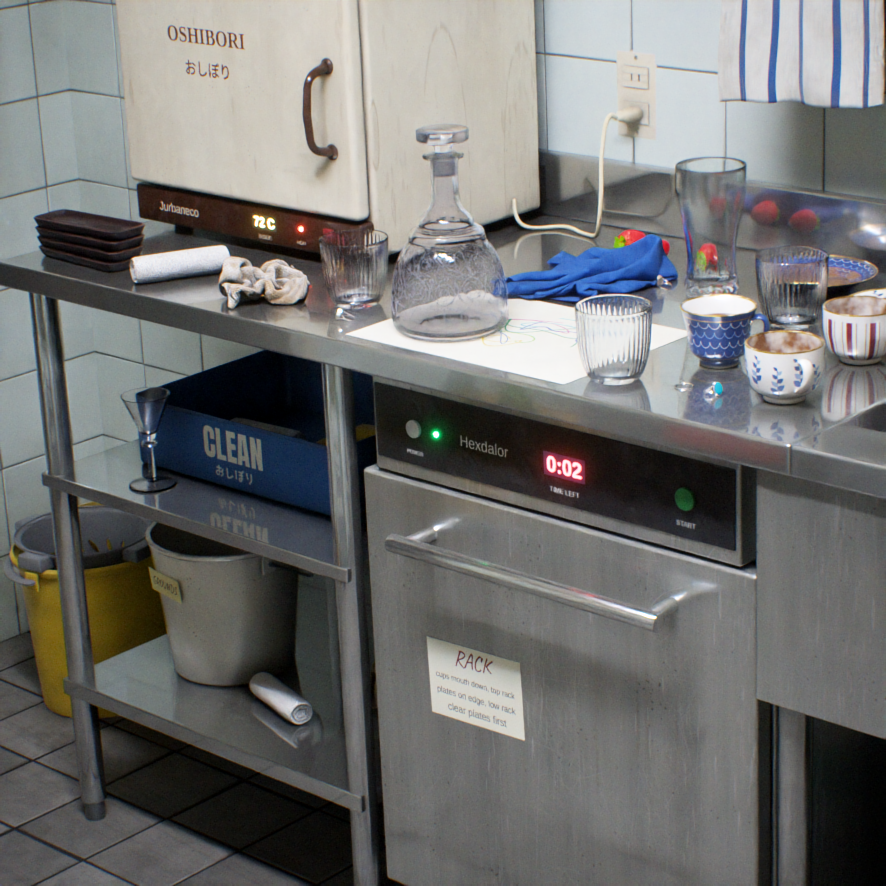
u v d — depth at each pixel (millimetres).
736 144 3135
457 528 2840
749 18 2903
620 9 3202
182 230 3363
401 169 3108
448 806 2989
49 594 3772
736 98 2955
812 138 3052
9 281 3235
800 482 2436
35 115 3991
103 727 3829
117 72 3941
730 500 2545
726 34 2932
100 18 3930
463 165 3196
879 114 2975
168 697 3388
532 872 2918
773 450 2433
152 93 3271
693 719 2668
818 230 3055
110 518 3935
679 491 2585
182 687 3418
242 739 3252
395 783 3046
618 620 2622
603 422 2579
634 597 2678
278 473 3188
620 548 2672
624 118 3203
